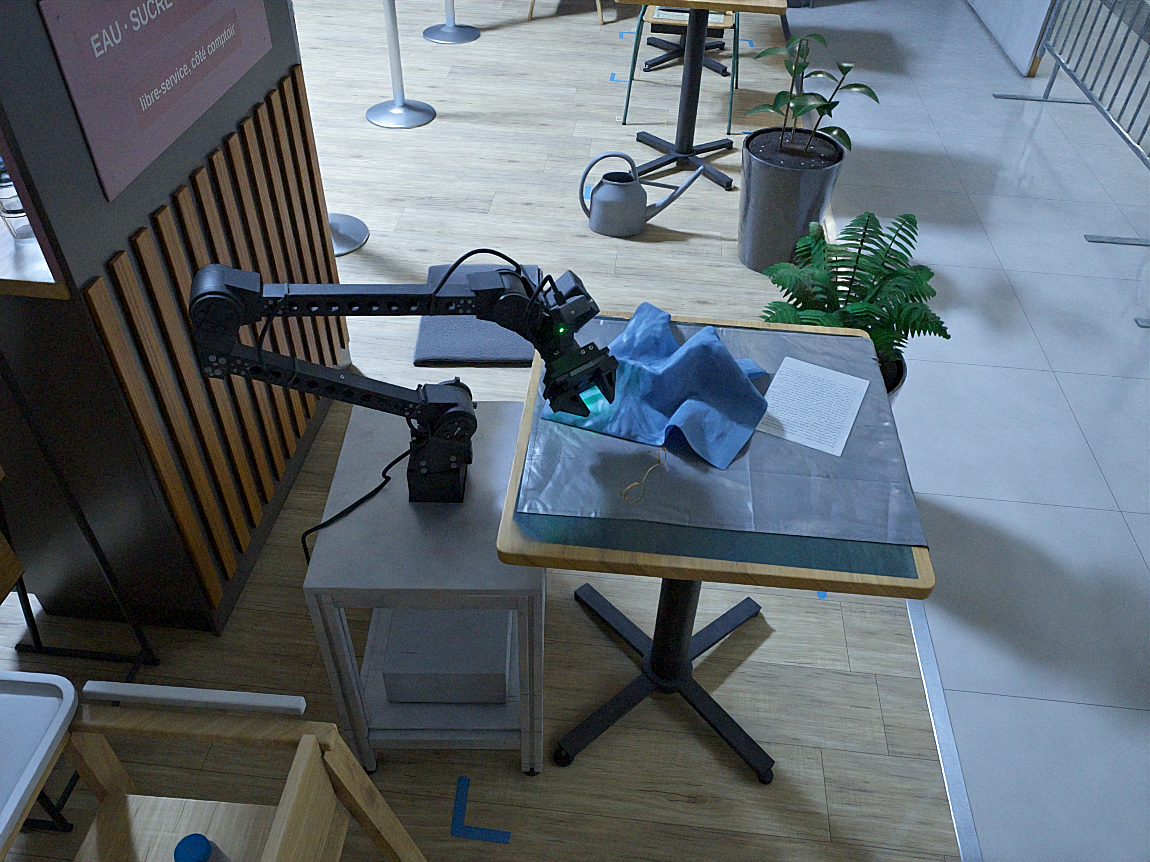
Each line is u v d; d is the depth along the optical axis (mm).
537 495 1286
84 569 1839
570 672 1916
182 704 1037
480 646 1664
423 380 2647
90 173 1359
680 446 1373
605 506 1274
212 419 1829
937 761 1788
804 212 2948
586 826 1670
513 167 3718
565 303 1204
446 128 3989
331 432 2464
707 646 1915
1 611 1990
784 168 2836
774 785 1740
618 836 1657
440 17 5129
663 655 1791
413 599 1360
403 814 1676
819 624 2030
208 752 1757
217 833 1131
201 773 1724
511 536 1228
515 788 1720
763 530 1248
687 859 1630
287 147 2057
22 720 1011
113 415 1527
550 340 1328
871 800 1724
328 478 2331
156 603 1895
